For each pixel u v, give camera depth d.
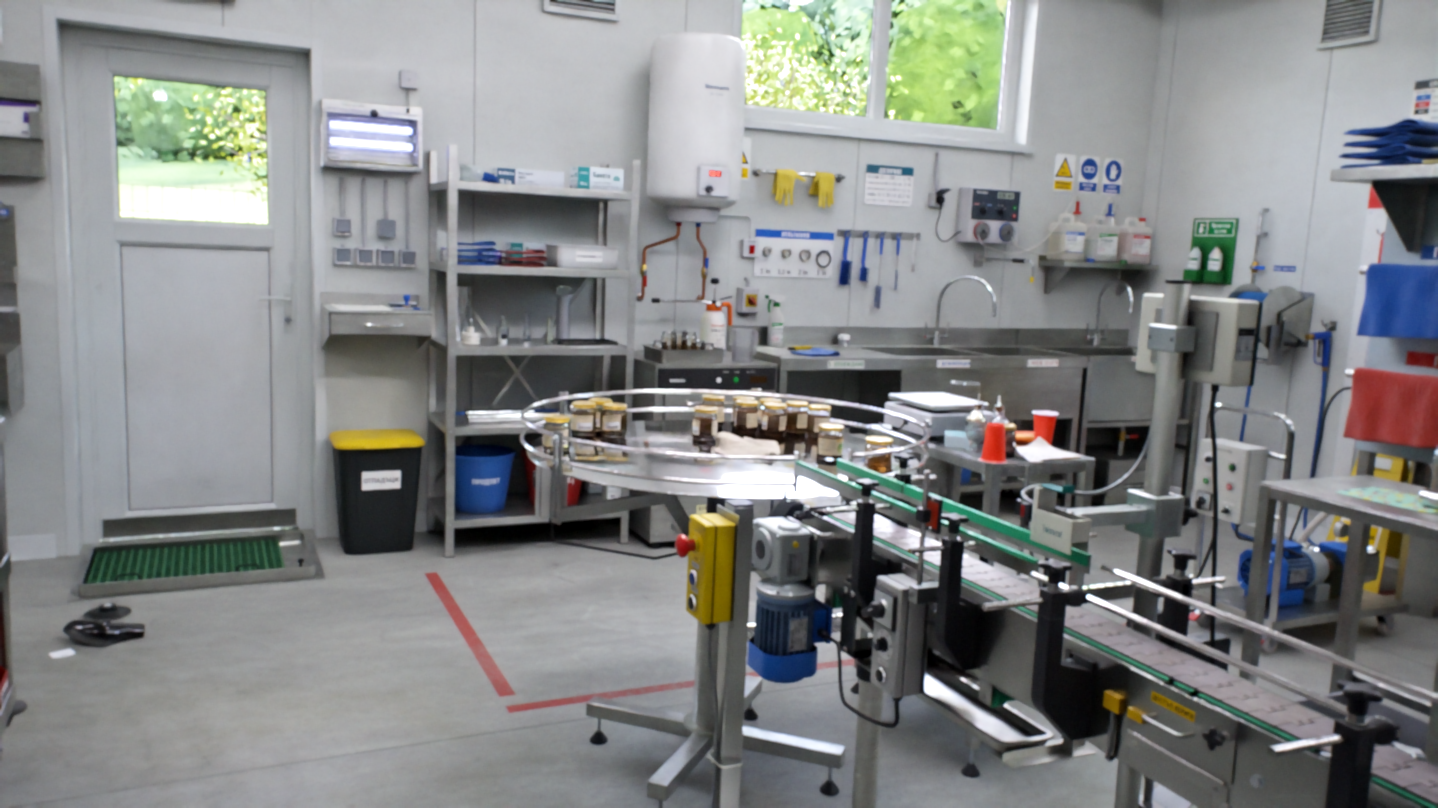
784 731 3.195
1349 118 5.466
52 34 4.274
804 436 3.143
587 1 5.085
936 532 1.841
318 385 4.850
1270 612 3.979
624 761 2.970
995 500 2.877
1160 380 1.748
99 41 4.478
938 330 6.103
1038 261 6.388
